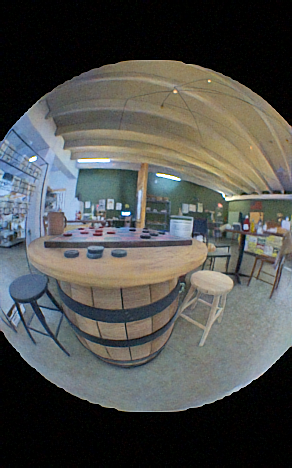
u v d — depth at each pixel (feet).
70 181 12.995
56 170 10.791
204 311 2.760
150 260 0.630
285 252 1.894
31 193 2.330
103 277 0.418
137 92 2.704
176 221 1.487
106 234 1.136
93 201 14.802
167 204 18.451
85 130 5.192
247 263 6.547
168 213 17.135
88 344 0.741
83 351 1.160
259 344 0.812
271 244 6.365
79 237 0.870
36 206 5.188
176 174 16.618
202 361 1.101
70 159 9.247
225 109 2.686
